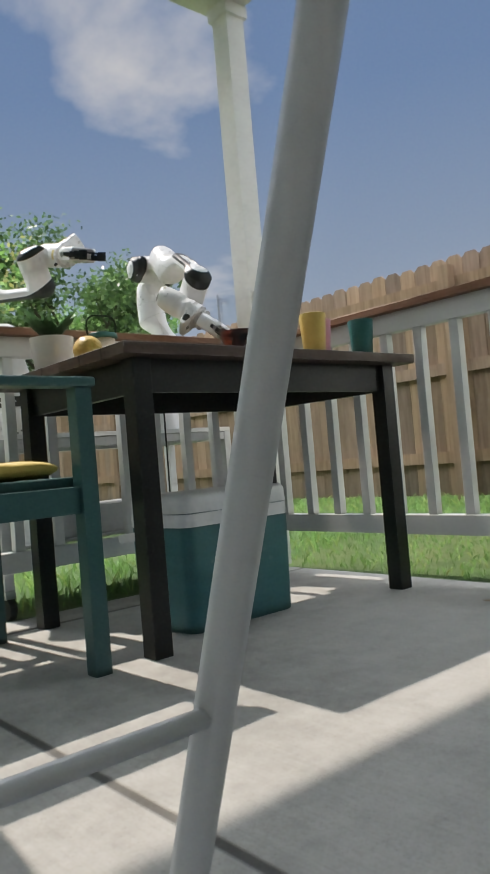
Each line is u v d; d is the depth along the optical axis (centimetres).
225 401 260.9
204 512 192.1
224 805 93.6
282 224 20.1
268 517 207.5
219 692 23.3
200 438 288.5
